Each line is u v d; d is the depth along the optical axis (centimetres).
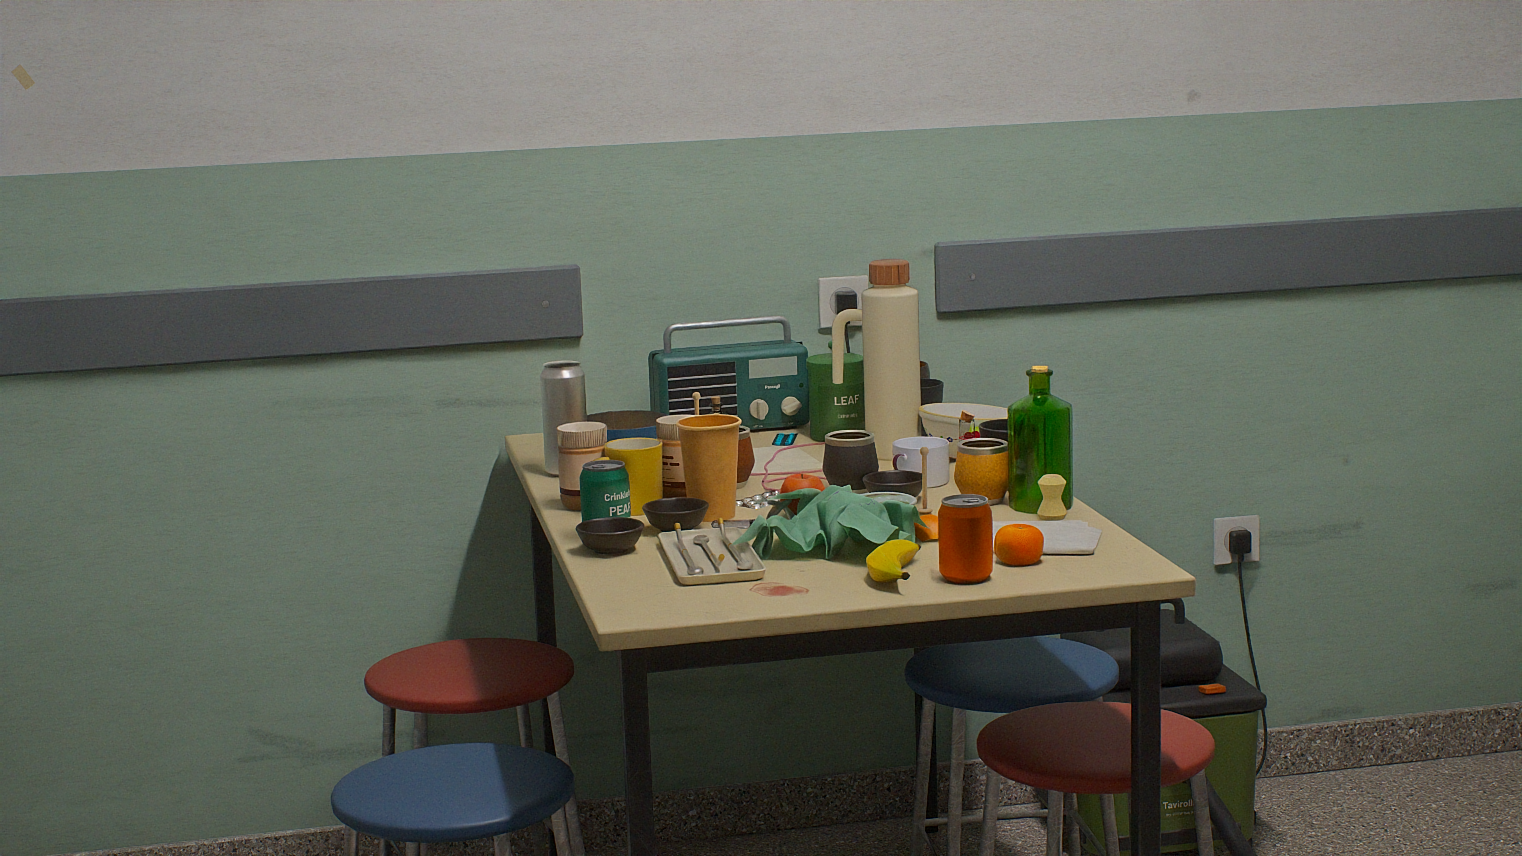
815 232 388.7
